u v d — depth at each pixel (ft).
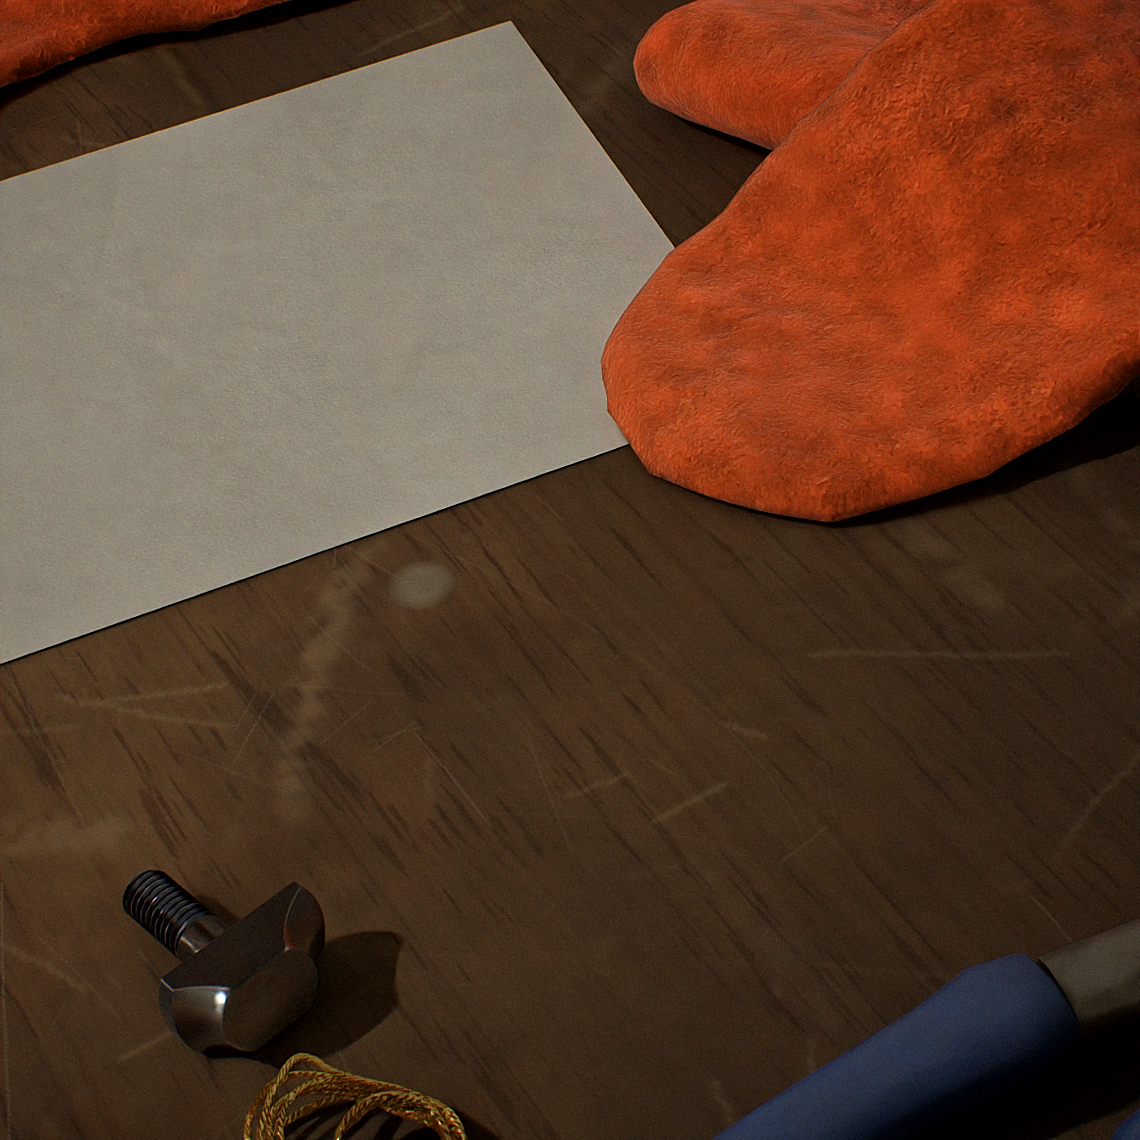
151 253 1.681
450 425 1.541
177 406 1.577
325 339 1.606
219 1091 1.241
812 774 1.337
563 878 1.308
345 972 1.281
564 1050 1.238
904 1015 1.188
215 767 1.380
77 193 1.732
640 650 1.407
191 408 1.574
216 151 1.749
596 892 1.300
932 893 1.279
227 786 1.370
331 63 1.808
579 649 1.412
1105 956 1.195
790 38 1.646
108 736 1.403
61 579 1.486
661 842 1.317
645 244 1.638
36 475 1.547
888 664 1.383
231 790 1.368
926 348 1.515
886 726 1.354
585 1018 1.249
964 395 1.485
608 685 1.392
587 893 1.300
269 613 1.453
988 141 1.527
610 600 1.434
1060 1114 1.188
